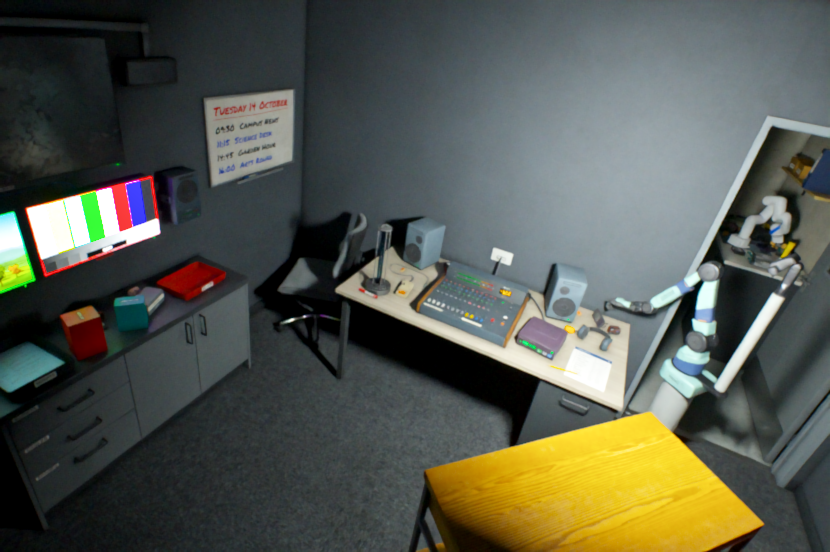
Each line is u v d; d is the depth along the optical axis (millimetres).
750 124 2280
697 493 1589
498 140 2850
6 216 1821
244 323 2903
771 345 3550
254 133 2993
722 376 2356
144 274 2595
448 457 2740
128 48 2109
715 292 2362
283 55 3014
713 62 2249
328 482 2483
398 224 3414
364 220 3221
